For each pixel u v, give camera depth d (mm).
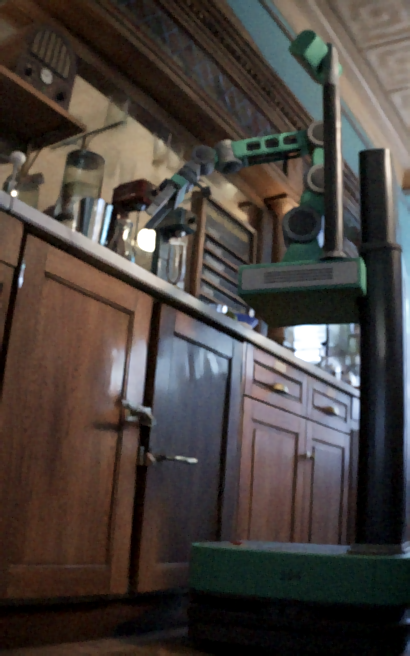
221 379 1906
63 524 1308
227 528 1840
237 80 2957
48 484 1287
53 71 1862
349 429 2778
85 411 1405
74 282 1405
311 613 1268
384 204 1596
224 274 2911
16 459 1213
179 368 1728
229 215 3023
